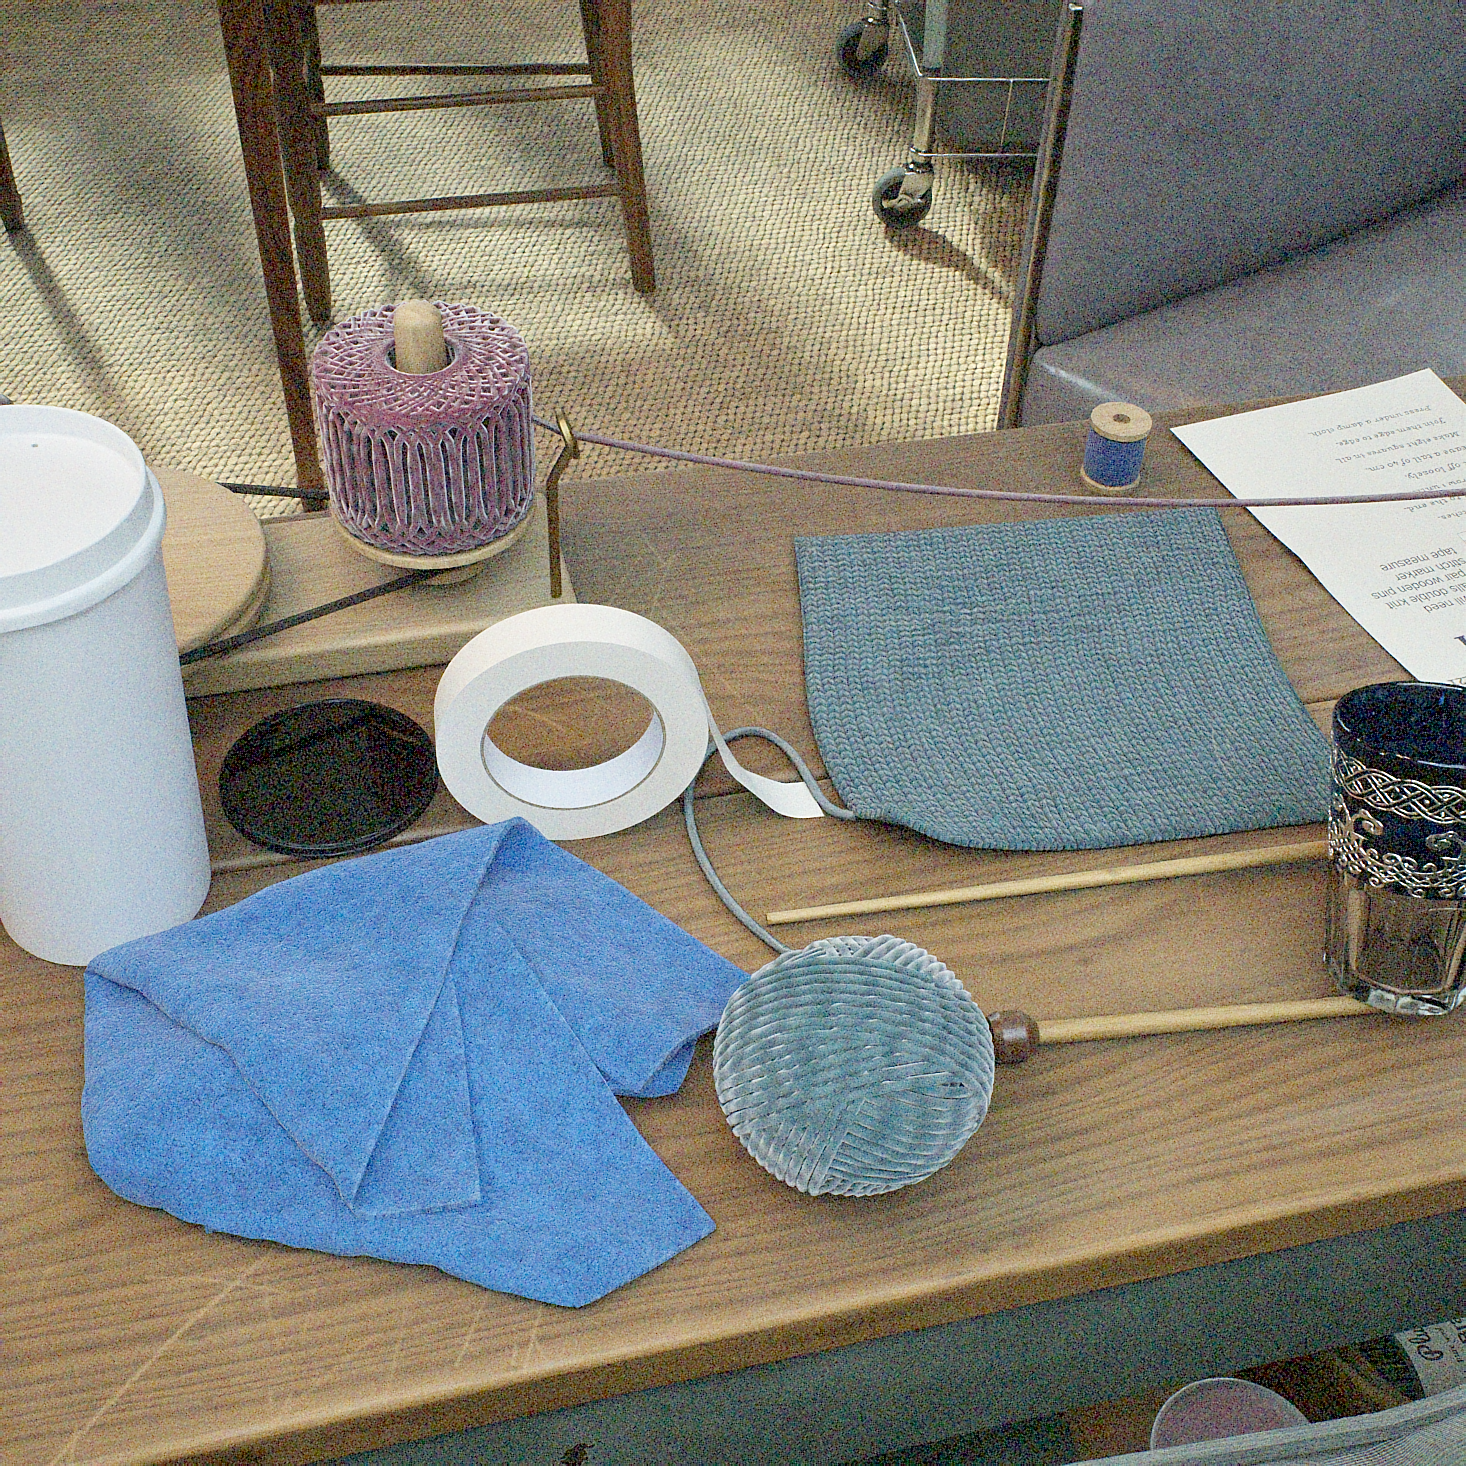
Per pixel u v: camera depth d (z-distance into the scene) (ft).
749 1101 1.749
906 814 2.234
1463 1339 3.553
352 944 1.998
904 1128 1.717
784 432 7.255
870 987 1.739
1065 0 4.519
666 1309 1.779
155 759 1.917
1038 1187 1.892
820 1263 1.820
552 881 2.150
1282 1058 2.020
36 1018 2.003
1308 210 5.106
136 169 8.635
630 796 2.185
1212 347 4.948
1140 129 4.696
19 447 1.866
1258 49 4.762
